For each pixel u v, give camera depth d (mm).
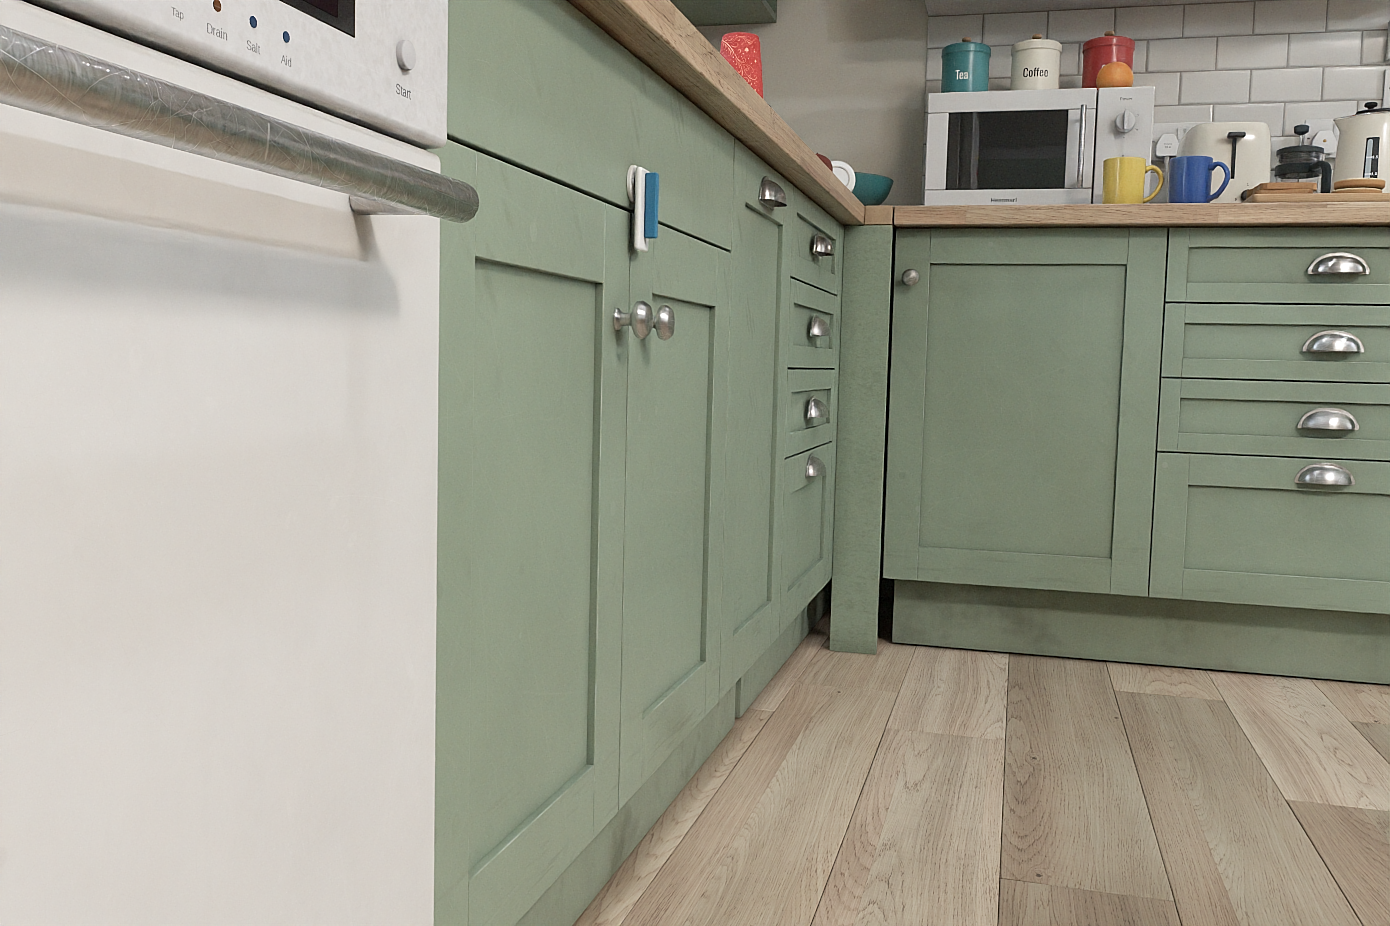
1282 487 2272
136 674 489
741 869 1396
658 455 1262
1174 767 1800
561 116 939
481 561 853
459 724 812
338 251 618
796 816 1564
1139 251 2309
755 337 1695
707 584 1464
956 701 2125
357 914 667
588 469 1058
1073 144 2502
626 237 1105
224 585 541
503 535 888
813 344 2169
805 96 3032
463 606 810
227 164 529
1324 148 2686
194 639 522
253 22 535
